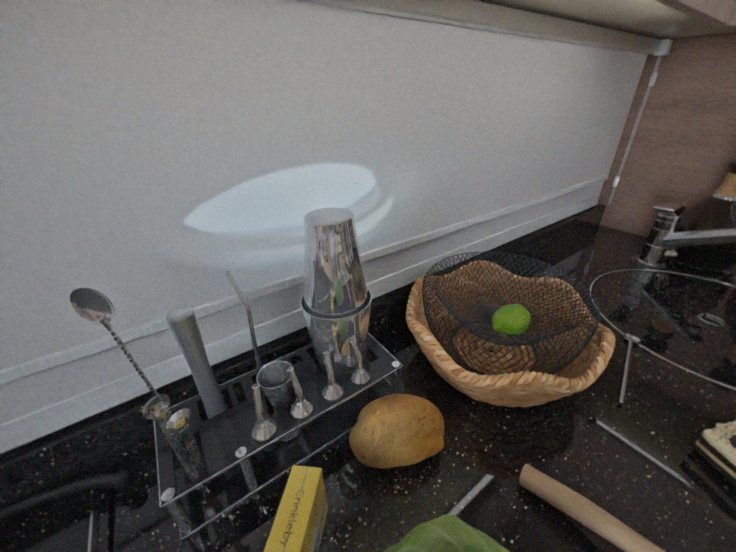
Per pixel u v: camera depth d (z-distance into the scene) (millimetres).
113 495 367
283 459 389
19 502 333
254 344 410
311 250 355
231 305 407
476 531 243
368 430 356
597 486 359
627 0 468
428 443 362
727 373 501
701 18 491
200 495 356
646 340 570
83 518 339
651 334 584
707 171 835
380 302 569
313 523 289
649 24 636
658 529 324
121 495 362
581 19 577
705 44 776
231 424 364
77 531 329
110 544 325
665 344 560
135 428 388
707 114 807
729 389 474
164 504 294
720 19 506
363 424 364
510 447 400
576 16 554
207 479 312
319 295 370
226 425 363
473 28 472
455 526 242
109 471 386
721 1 482
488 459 388
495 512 338
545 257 867
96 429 362
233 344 437
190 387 410
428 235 581
